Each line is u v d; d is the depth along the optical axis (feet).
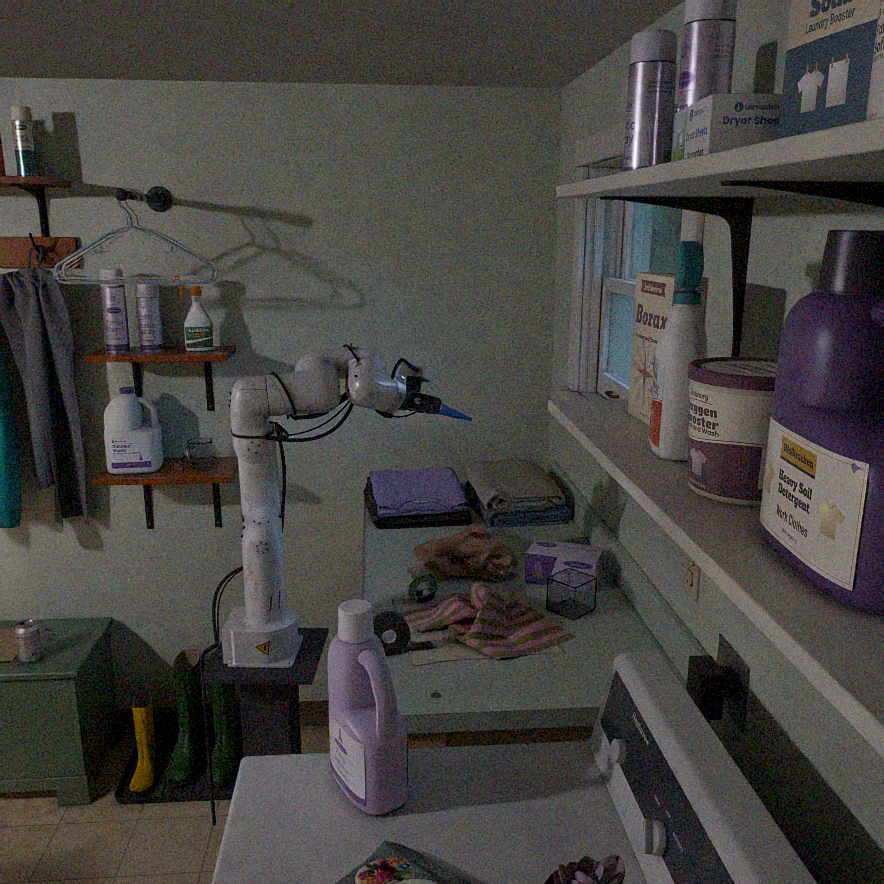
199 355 8.026
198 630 9.435
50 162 8.092
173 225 8.330
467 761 4.336
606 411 4.435
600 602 6.179
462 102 8.267
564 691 4.994
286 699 5.578
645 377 4.131
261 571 5.386
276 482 5.740
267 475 5.684
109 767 9.080
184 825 8.209
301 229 8.441
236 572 5.717
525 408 9.104
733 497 2.936
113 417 8.132
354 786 3.932
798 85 2.728
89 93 7.969
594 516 7.176
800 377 2.348
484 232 8.599
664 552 5.602
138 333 8.564
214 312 8.575
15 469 8.244
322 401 5.187
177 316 8.554
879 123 1.620
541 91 8.303
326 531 9.267
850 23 2.463
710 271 4.766
